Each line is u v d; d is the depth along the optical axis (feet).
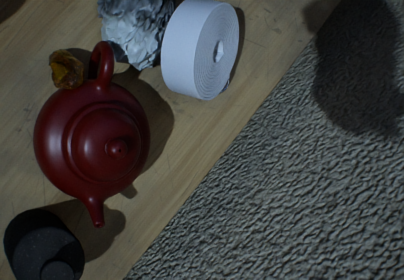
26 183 1.209
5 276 1.198
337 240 1.145
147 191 1.398
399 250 0.992
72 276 1.038
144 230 1.407
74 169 1.079
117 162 1.079
